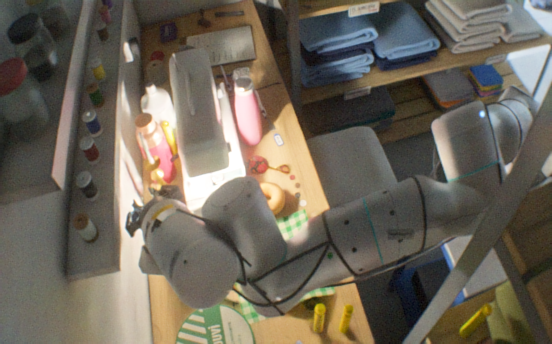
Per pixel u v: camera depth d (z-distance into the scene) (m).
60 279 0.560
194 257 0.523
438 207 0.553
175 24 1.762
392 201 0.580
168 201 0.681
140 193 1.211
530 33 1.846
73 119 0.767
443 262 1.489
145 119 1.102
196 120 1.006
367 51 1.725
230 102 1.436
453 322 0.738
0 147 0.469
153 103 1.205
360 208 0.599
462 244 1.067
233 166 1.153
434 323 0.680
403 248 0.570
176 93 1.080
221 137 0.976
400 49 1.746
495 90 2.133
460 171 0.577
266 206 0.603
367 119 1.984
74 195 0.671
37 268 0.499
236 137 1.222
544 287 0.379
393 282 1.618
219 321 0.894
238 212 0.565
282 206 1.133
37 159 0.455
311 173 1.211
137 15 1.778
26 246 0.484
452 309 0.755
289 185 1.195
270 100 1.419
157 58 1.602
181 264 0.518
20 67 0.431
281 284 0.615
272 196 1.146
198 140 0.964
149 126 1.092
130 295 0.881
